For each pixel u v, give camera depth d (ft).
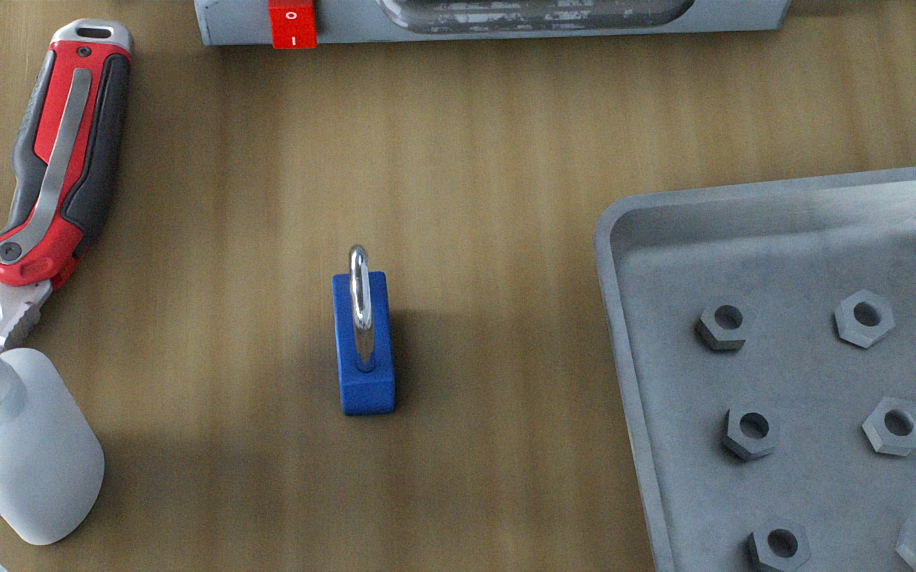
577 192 1.704
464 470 1.549
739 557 1.515
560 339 1.620
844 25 1.822
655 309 1.636
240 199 1.682
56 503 1.416
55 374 1.325
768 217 1.635
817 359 1.617
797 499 1.545
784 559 1.481
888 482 1.558
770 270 1.663
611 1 1.560
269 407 1.572
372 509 1.527
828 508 1.542
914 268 1.671
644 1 1.562
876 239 1.682
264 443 1.554
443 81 1.764
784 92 1.776
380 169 1.707
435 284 1.644
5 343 1.540
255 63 1.765
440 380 1.593
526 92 1.762
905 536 1.497
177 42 1.773
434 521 1.524
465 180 1.705
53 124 1.636
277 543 1.507
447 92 1.758
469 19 1.551
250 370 1.590
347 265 1.650
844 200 1.628
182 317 1.614
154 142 1.711
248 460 1.545
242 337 1.607
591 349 1.617
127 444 1.548
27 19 1.778
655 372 1.602
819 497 1.547
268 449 1.551
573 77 1.774
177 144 1.711
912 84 1.787
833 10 1.831
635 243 1.641
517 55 1.785
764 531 1.493
